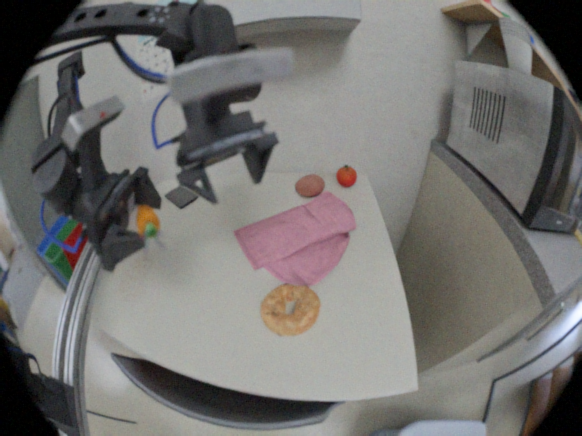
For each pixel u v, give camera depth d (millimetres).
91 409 367
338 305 322
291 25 318
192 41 137
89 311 269
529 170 164
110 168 696
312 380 232
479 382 551
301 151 635
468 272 368
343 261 391
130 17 57
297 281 355
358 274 366
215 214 523
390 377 219
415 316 628
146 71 124
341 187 593
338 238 433
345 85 475
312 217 467
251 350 269
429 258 584
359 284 349
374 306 314
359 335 279
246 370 244
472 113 302
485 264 306
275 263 394
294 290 322
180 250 429
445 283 470
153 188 236
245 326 300
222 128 191
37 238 524
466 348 306
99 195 153
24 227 392
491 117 238
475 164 340
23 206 369
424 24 268
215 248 431
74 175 125
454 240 444
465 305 358
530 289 156
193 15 102
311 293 312
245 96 231
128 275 370
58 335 169
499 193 284
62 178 100
